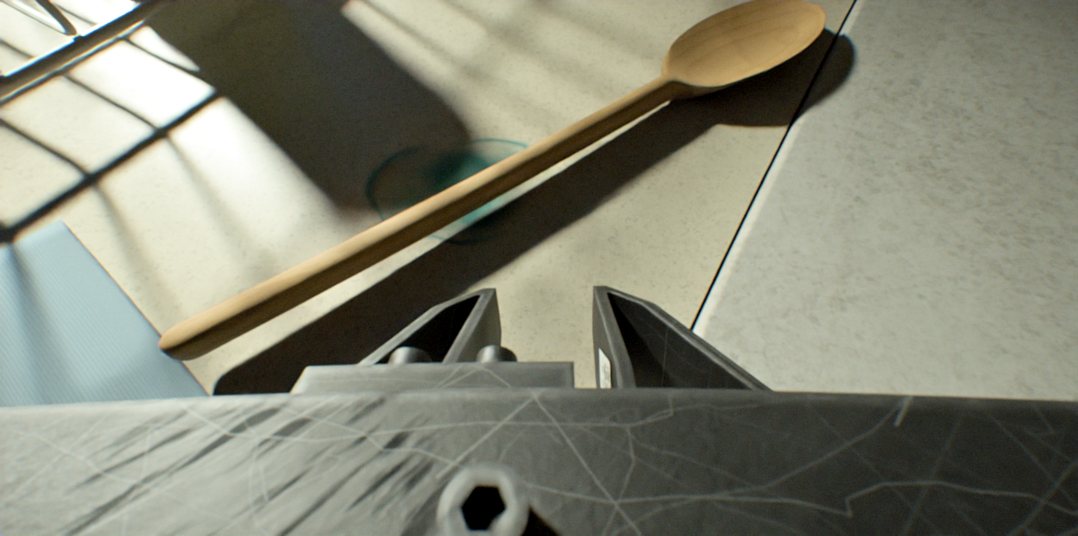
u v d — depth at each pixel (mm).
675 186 184
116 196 193
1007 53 207
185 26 248
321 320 162
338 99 219
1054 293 153
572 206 182
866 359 145
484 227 178
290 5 256
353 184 192
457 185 171
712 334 150
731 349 148
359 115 213
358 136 206
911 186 176
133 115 216
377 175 194
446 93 218
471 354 72
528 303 161
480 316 81
